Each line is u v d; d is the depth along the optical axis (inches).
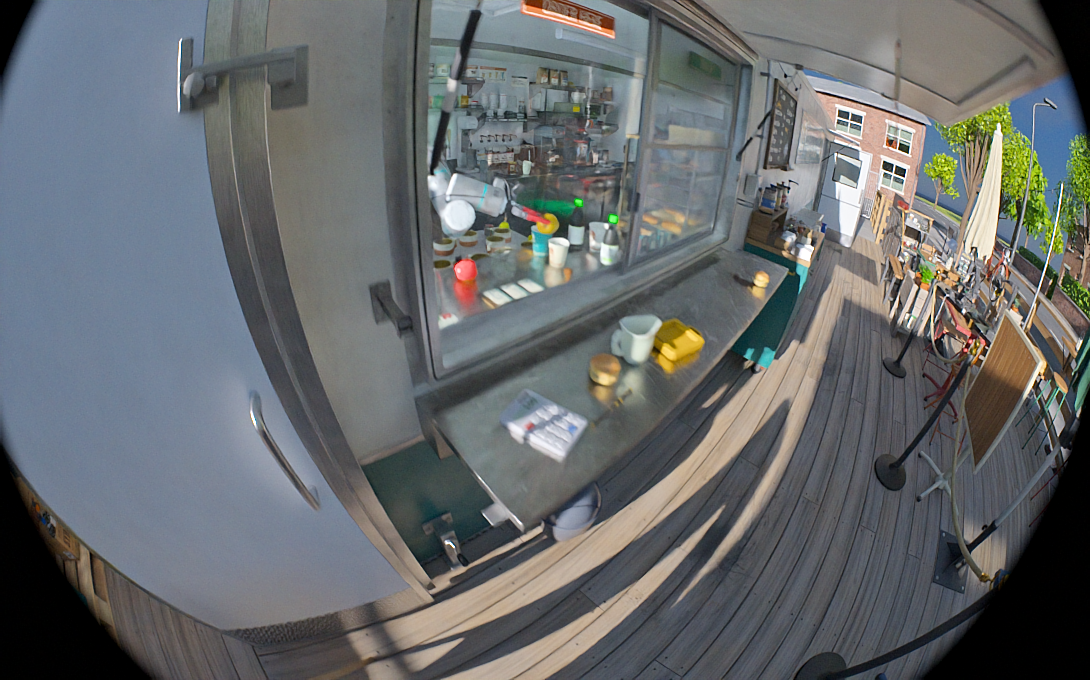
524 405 26.66
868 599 20.66
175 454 10.32
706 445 63.76
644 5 31.51
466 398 29.19
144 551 7.55
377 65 17.85
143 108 6.43
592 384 30.19
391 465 29.52
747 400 76.07
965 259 134.57
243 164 11.35
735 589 33.89
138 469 8.40
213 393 11.65
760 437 63.87
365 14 15.92
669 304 43.33
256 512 14.47
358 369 24.24
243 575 14.29
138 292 8.23
